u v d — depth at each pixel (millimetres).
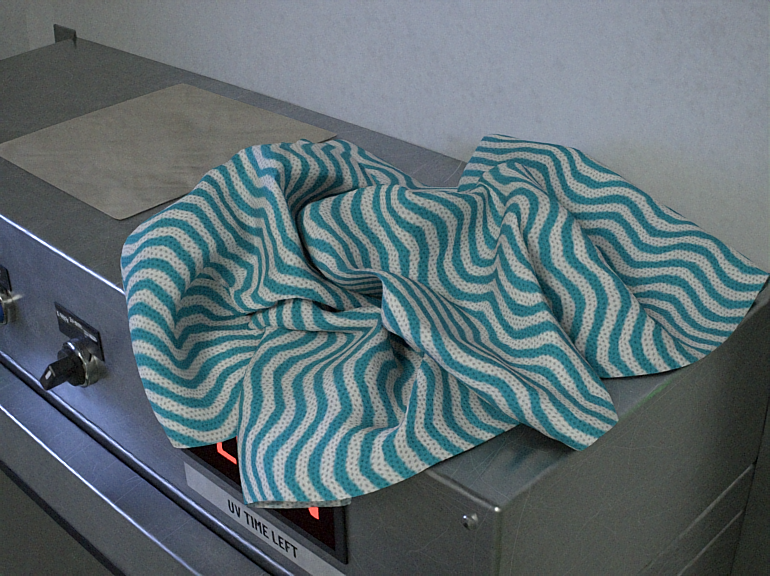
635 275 540
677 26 543
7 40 1035
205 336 509
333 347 488
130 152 714
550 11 598
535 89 627
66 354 609
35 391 705
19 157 716
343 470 429
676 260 536
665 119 571
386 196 499
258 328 505
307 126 743
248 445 455
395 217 491
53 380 601
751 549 630
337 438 434
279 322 489
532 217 489
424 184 640
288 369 478
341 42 729
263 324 499
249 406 464
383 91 718
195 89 820
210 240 491
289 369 478
